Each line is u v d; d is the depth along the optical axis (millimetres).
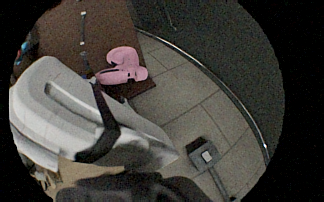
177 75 461
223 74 349
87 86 87
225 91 357
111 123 59
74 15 140
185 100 387
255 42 109
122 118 100
